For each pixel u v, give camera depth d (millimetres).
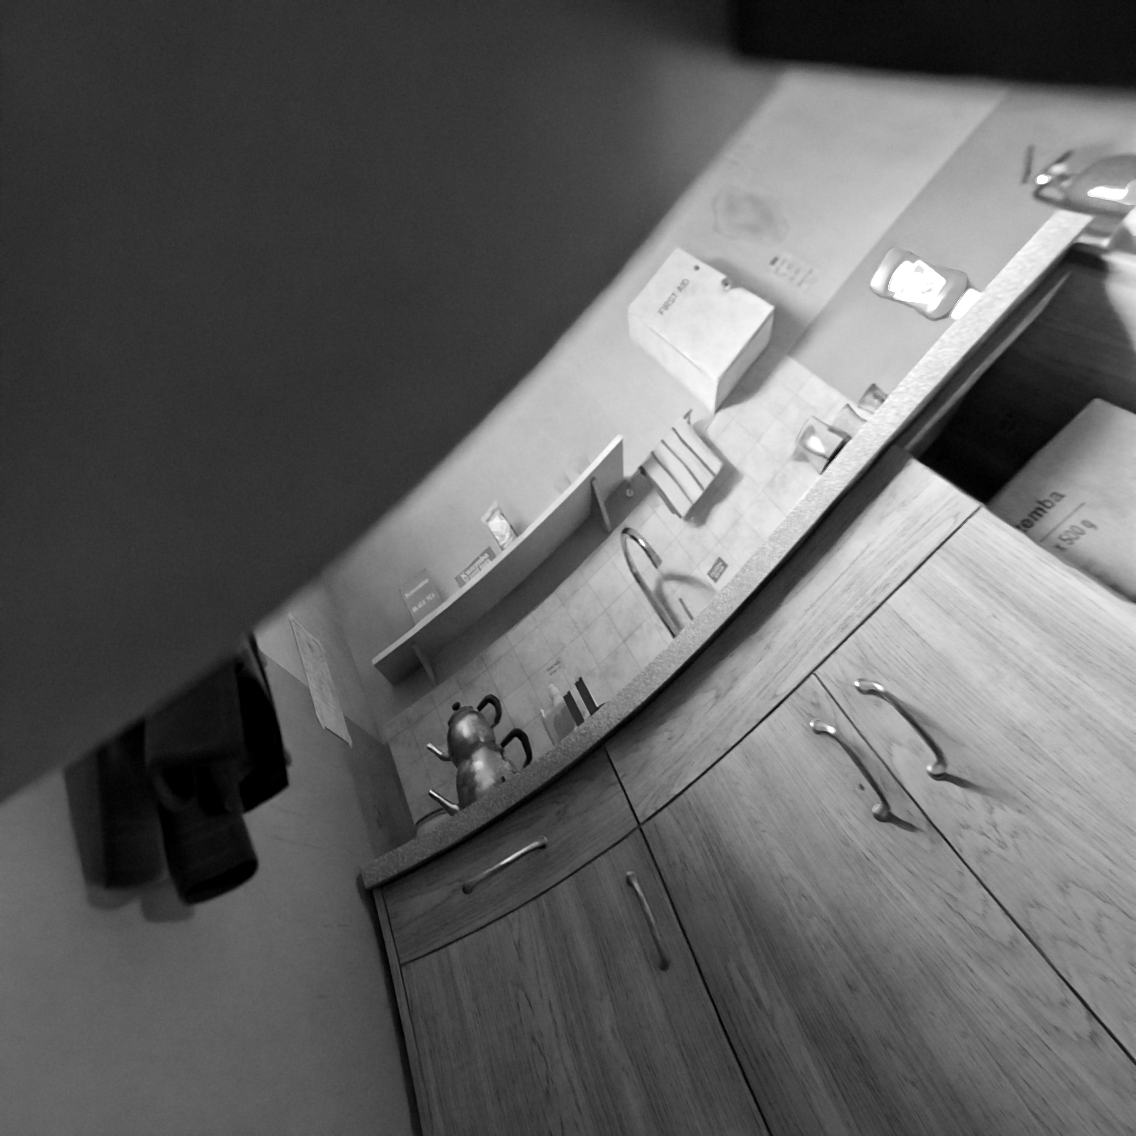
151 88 95
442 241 113
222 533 171
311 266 119
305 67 91
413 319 127
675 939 307
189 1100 329
